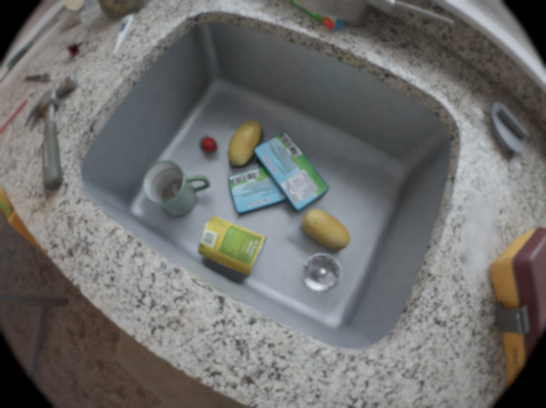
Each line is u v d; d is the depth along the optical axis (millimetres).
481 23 264
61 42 406
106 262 279
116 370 1017
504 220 297
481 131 339
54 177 284
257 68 523
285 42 422
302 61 448
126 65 365
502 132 316
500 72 346
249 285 498
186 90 543
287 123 601
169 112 529
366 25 394
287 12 398
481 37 316
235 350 256
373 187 561
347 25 391
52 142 300
